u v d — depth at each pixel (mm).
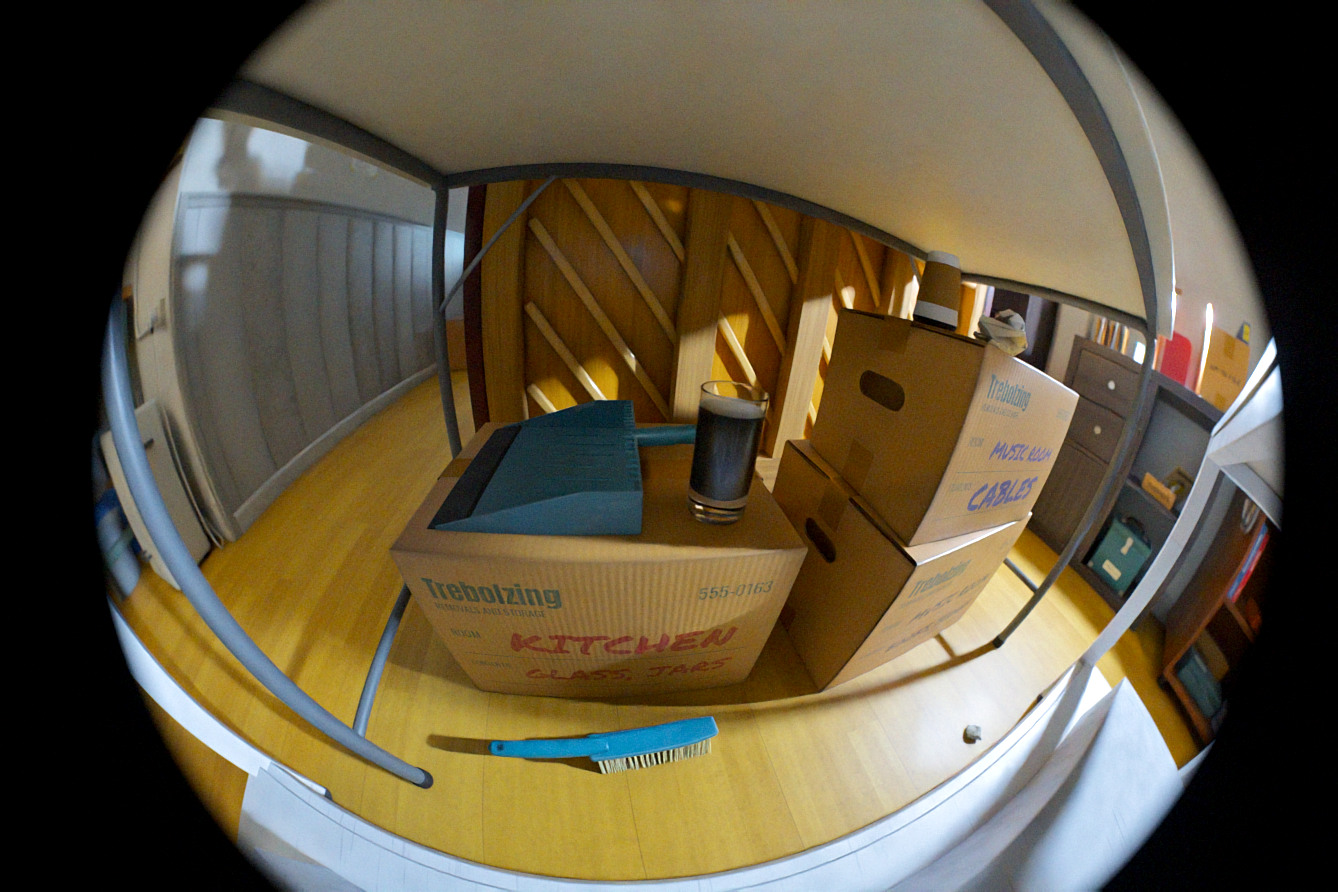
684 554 288
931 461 287
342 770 149
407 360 1448
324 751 154
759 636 376
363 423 1076
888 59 84
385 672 324
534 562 258
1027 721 204
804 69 126
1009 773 146
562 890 101
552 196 476
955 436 256
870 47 80
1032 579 624
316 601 363
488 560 250
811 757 330
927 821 139
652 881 131
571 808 246
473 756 270
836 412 457
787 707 407
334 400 870
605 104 203
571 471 381
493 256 462
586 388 660
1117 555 469
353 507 628
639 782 295
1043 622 479
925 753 300
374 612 409
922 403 297
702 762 328
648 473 403
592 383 659
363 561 497
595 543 287
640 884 121
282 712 149
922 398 296
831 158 272
